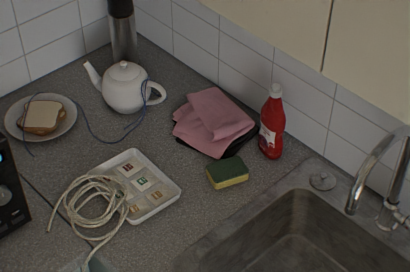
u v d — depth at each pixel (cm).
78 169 166.0
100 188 161.0
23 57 184.2
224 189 161.4
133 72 174.5
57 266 144.8
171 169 166.2
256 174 165.1
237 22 115.7
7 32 175.8
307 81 159.5
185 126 173.5
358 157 159.4
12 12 173.6
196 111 177.0
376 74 97.0
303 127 169.7
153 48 203.3
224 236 150.7
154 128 177.1
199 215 155.4
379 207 157.1
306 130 169.4
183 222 153.9
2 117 180.0
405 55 91.2
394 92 96.1
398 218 147.3
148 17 200.0
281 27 107.6
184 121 175.3
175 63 197.9
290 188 161.5
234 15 115.3
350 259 161.7
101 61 198.4
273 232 166.8
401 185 142.6
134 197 159.0
